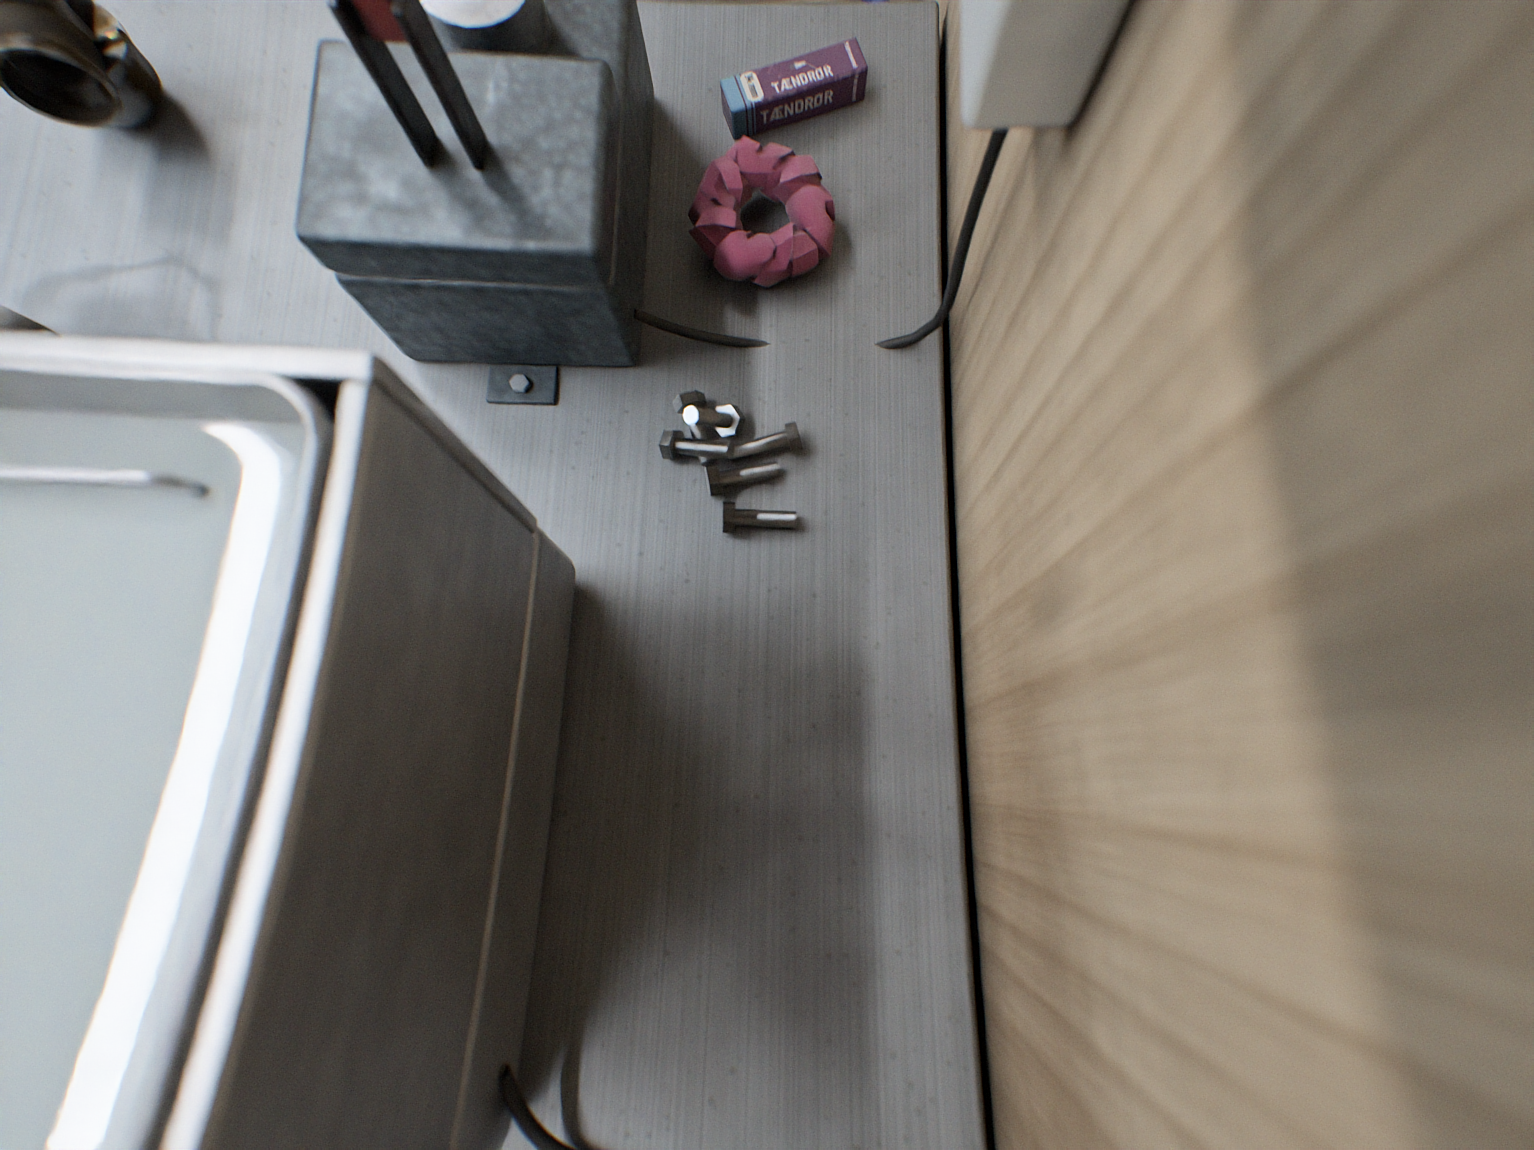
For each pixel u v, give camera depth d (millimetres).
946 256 532
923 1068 393
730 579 459
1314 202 164
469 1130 329
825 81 522
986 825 400
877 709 438
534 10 437
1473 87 133
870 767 430
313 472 226
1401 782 139
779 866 417
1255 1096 183
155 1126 187
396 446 247
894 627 450
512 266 403
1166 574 214
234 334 504
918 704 438
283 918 203
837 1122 388
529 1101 393
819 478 475
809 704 439
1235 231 190
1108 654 251
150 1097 188
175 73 552
